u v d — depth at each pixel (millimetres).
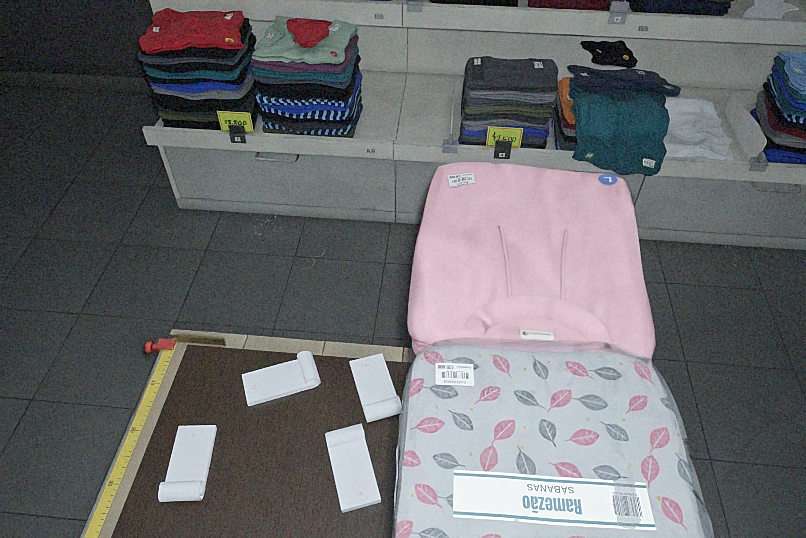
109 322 1898
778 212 2001
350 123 1917
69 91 2763
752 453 1613
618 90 1715
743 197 1971
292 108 1881
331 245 2120
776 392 1735
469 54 2166
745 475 1573
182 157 2072
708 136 1935
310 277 2023
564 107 1836
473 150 1873
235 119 1883
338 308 1936
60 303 1948
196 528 1020
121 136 2538
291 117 1898
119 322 1898
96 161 2428
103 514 1036
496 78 1754
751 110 1977
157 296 1968
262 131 1997
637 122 1707
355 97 1934
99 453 1612
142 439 1128
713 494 1540
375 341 1851
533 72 1782
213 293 1977
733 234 2086
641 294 734
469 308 720
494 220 818
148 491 1061
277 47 1796
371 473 1070
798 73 1744
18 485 1554
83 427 1662
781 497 1535
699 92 2152
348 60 1793
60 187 2323
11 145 2497
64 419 1678
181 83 1846
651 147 1750
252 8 1910
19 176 2366
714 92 2152
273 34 1842
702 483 1559
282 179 2100
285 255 2089
